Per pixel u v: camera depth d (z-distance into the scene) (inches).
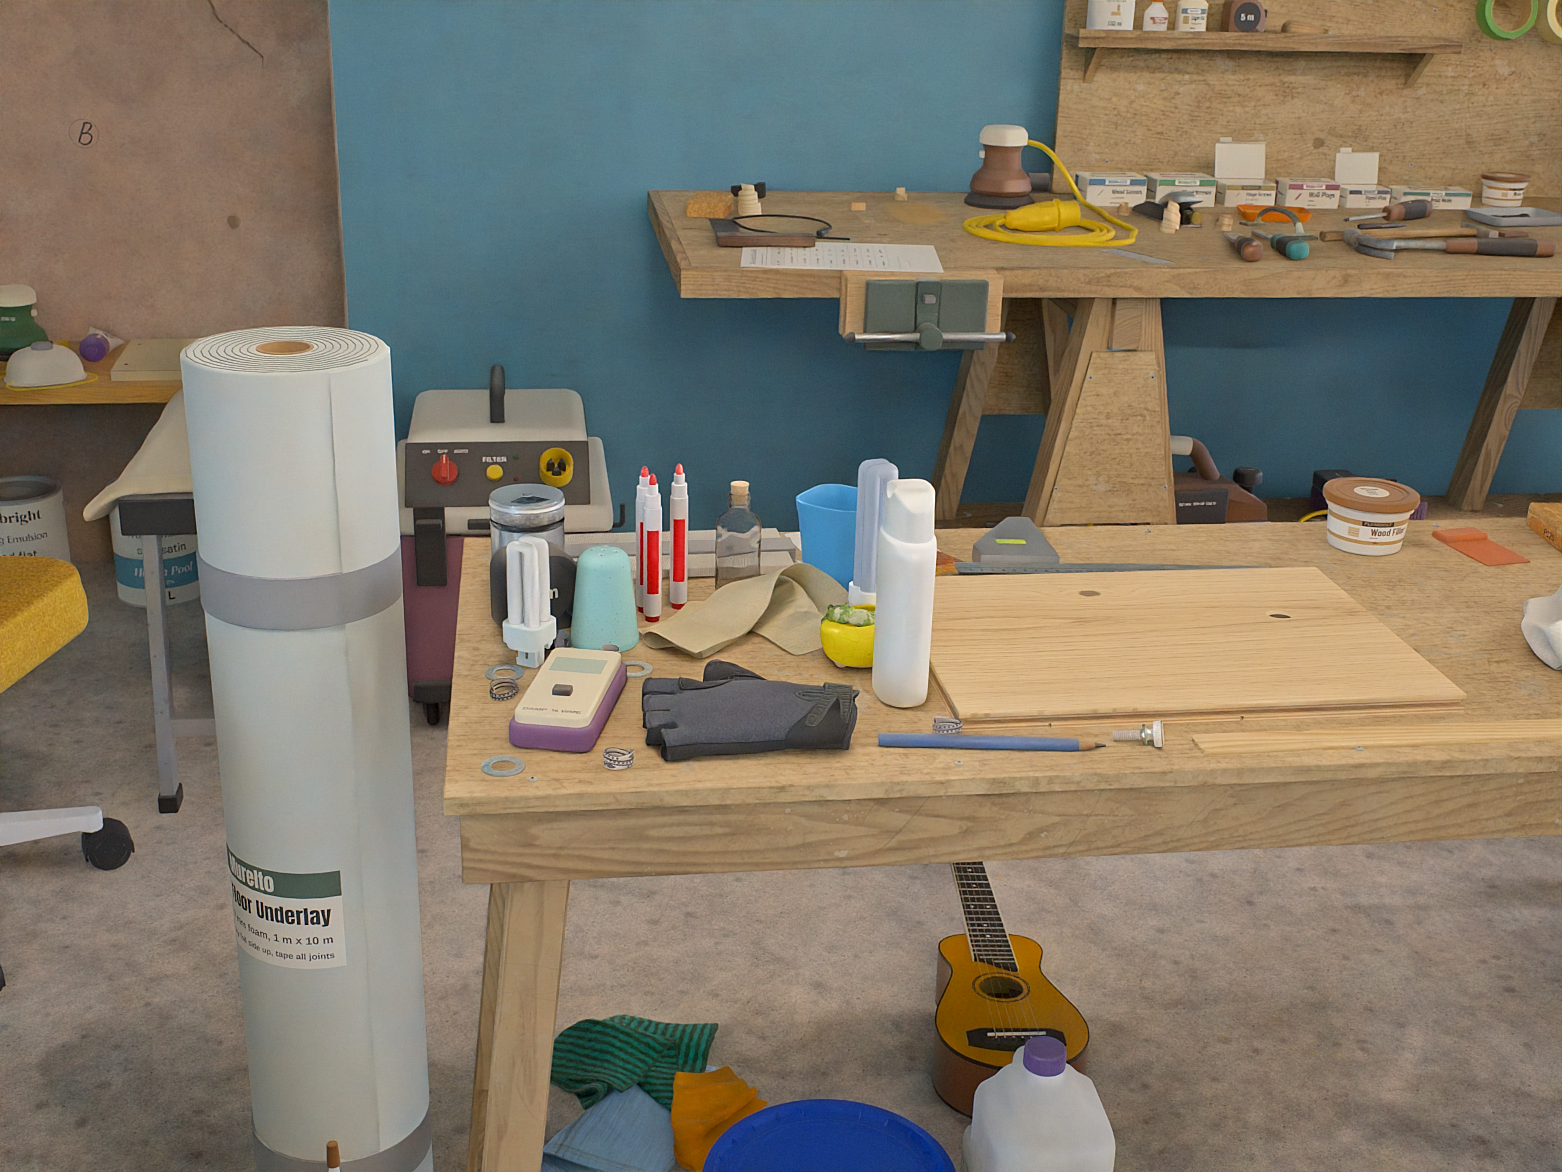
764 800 49.12
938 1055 85.97
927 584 52.03
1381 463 147.23
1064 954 99.25
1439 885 107.43
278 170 141.72
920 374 139.04
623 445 137.85
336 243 144.37
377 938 65.82
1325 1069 90.13
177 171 140.71
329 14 123.75
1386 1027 93.66
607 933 99.91
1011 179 124.57
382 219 129.24
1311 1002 95.60
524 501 59.23
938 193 130.91
